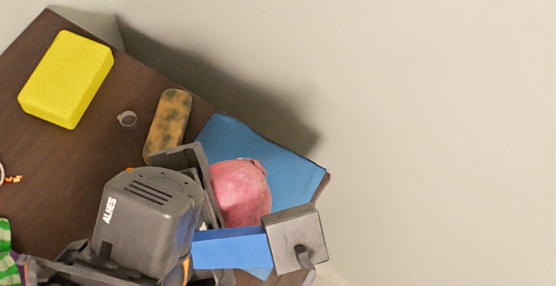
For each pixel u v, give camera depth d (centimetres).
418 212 121.6
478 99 91.5
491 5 78.7
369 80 101.2
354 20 93.2
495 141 96.0
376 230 135.4
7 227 93.2
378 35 92.8
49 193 96.5
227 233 65.5
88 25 122.6
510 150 95.7
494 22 80.3
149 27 124.5
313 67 106.4
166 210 55.8
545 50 79.3
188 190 60.8
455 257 126.4
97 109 101.5
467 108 94.1
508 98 88.3
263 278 92.2
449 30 85.1
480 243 118.1
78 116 99.6
